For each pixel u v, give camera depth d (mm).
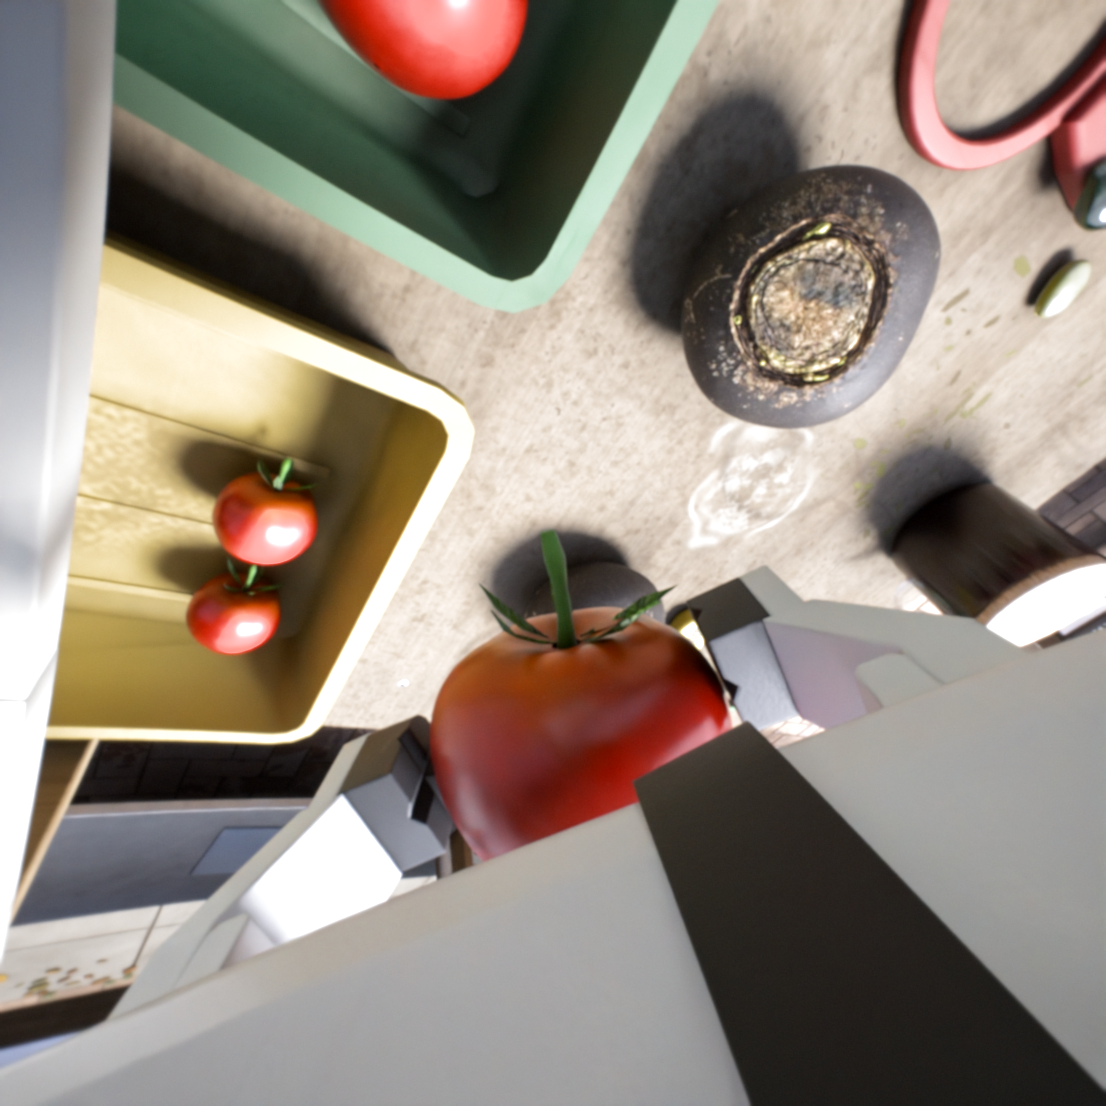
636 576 315
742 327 199
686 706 76
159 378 203
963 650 52
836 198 176
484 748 73
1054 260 274
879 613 63
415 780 86
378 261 197
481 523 293
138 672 256
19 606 85
